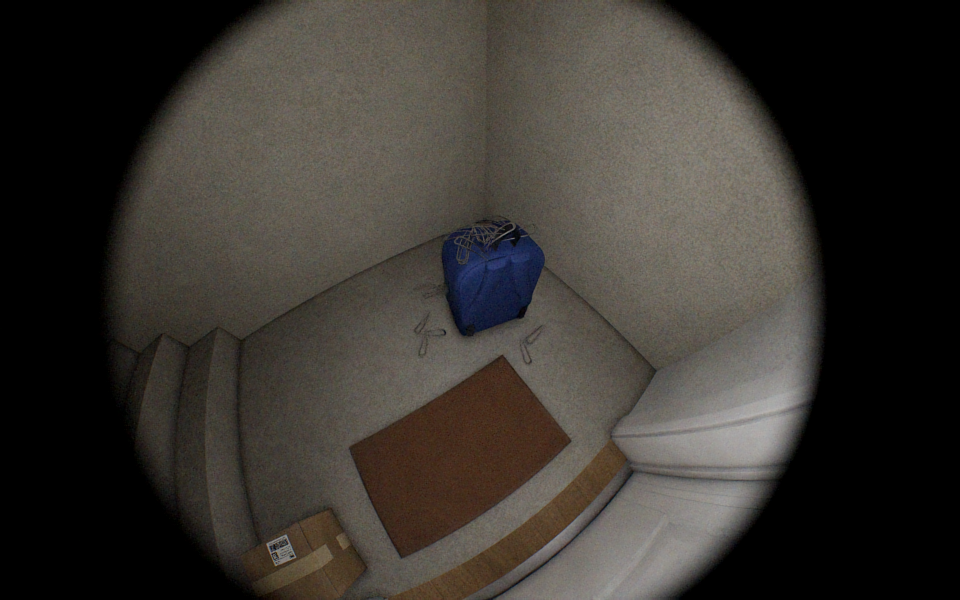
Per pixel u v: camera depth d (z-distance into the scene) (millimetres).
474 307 638
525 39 421
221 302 662
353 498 475
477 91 703
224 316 707
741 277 297
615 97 366
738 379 236
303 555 253
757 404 149
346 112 534
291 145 504
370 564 345
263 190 541
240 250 610
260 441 550
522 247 537
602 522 362
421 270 1082
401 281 1041
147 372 349
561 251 914
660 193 422
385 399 688
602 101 403
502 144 853
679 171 344
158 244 339
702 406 280
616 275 703
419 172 889
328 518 401
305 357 790
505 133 797
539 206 889
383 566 345
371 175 773
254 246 645
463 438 598
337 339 845
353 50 381
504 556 369
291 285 882
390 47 425
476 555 376
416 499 480
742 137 167
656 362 663
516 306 765
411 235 1142
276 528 363
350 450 563
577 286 926
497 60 561
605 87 367
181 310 522
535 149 724
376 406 672
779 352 159
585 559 275
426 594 295
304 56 319
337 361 780
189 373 534
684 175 337
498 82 637
